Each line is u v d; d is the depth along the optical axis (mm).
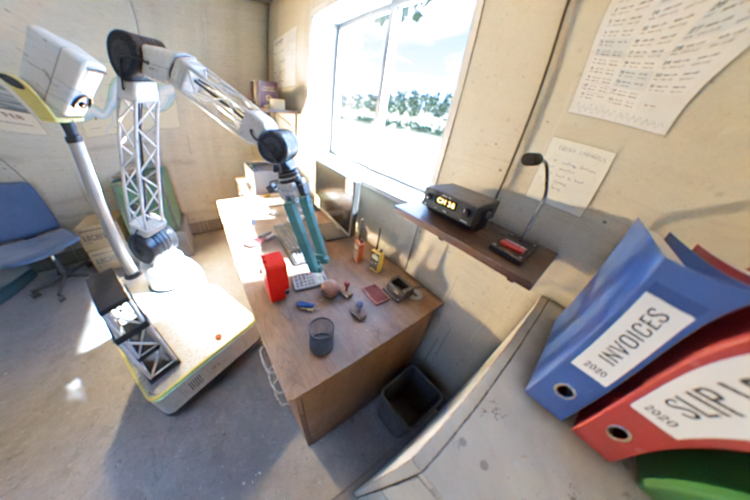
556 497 216
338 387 715
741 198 269
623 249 333
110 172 1547
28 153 1115
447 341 979
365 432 1045
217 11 1425
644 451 212
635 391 219
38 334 1024
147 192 1564
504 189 628
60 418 750
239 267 943
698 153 289
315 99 1455
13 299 1184
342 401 833
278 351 643
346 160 1543
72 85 451
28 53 406
